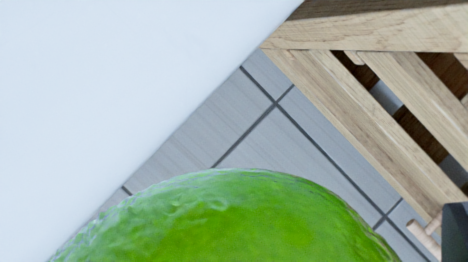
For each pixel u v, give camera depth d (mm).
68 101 292
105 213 124
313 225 112
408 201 1135
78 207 298
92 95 294
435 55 769
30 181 292
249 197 115
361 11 668
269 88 1190
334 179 1215
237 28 301
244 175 121
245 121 1188
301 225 112
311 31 823
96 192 299
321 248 110
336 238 112
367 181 1223
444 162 1239
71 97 293
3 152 290
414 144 939
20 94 290
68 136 293
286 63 1058
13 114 290
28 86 290
